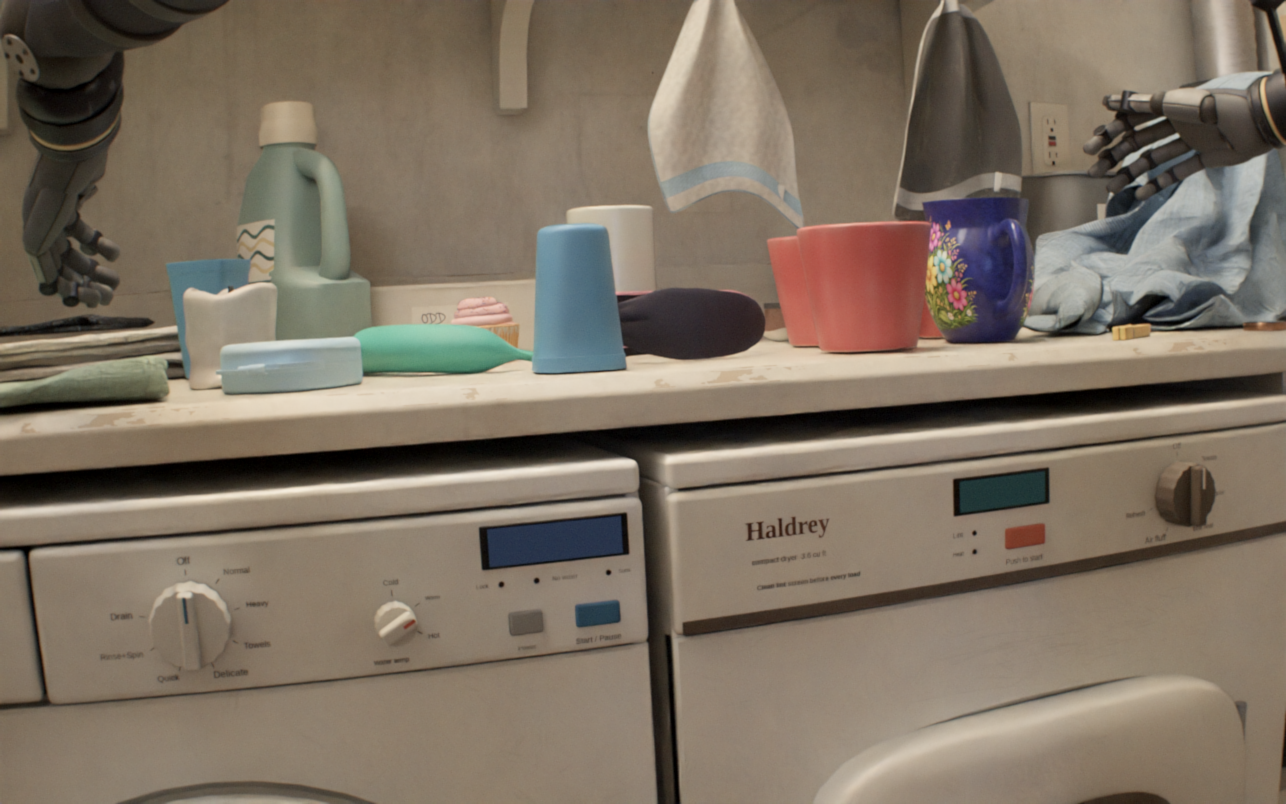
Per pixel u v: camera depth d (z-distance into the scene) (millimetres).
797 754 853
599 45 1486
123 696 678
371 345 901
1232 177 1269
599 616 784
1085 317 1100
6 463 659
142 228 1298
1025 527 904
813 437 879
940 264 1022
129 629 678
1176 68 1829
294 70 1351
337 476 767
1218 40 1742
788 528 835
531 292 1255
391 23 1390
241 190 1338
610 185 1502
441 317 1229
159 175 1301
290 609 715
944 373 891
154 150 1297
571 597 781
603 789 801
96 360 1269
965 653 901
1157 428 956
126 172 1287
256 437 716
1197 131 996
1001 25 1701
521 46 1401
